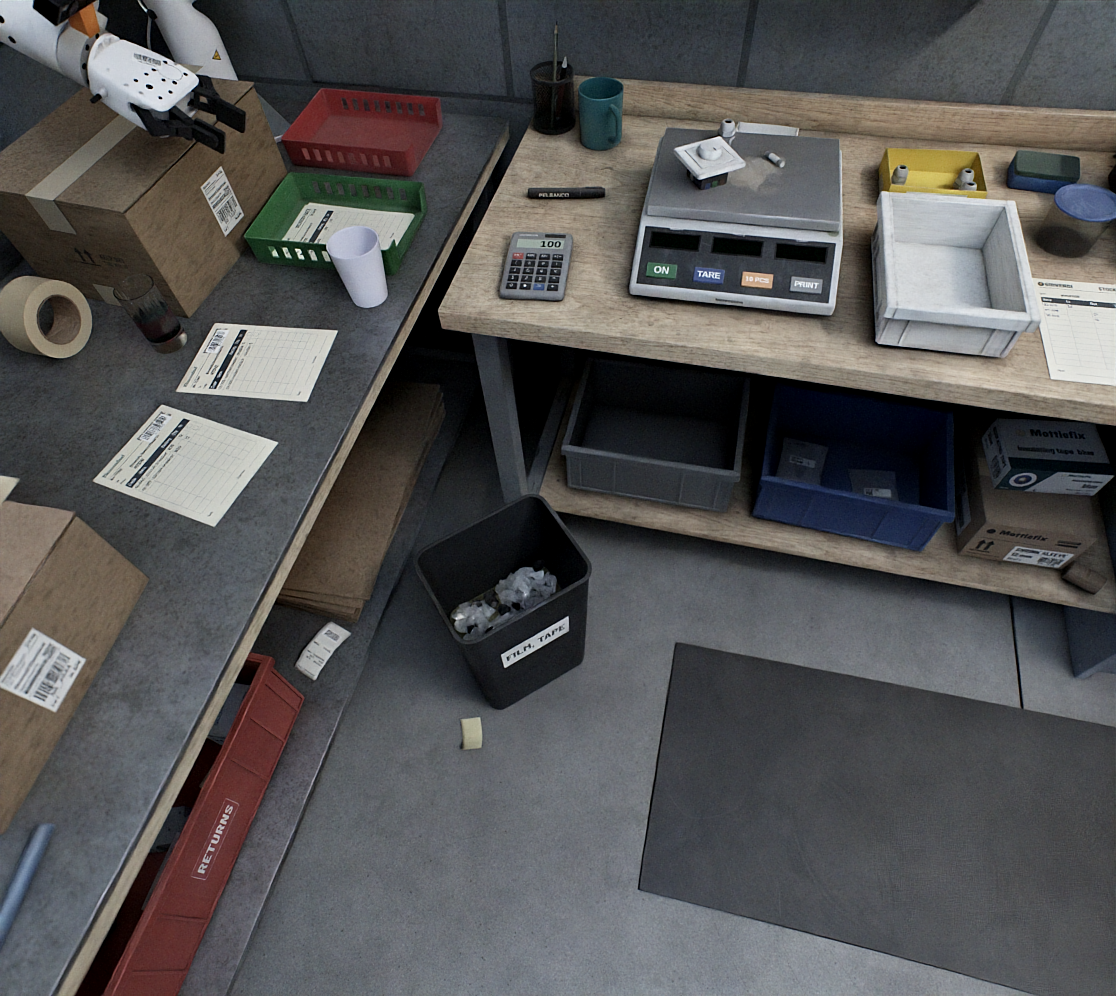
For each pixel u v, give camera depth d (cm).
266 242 117.5
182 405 104.8
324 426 101.1
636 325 106.2
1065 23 112.3
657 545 188.2
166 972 114.9
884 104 125.6
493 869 147.7
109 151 107.6
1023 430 151.6
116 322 115.8
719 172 104.6
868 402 164.6
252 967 140.3
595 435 182.9
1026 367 97.8
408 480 169.5
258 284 119.2
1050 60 116.5
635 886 144.7
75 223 104.1
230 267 121.8
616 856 147.9
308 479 96.1
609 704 165.7
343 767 160.7
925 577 158.6
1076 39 113.6
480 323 110.3
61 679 76.9
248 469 97.5
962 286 105.9
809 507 158.1
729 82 131.0
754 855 146.2
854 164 125.8
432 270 120.4
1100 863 142.5
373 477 169.9
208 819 119.9
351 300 115.6
